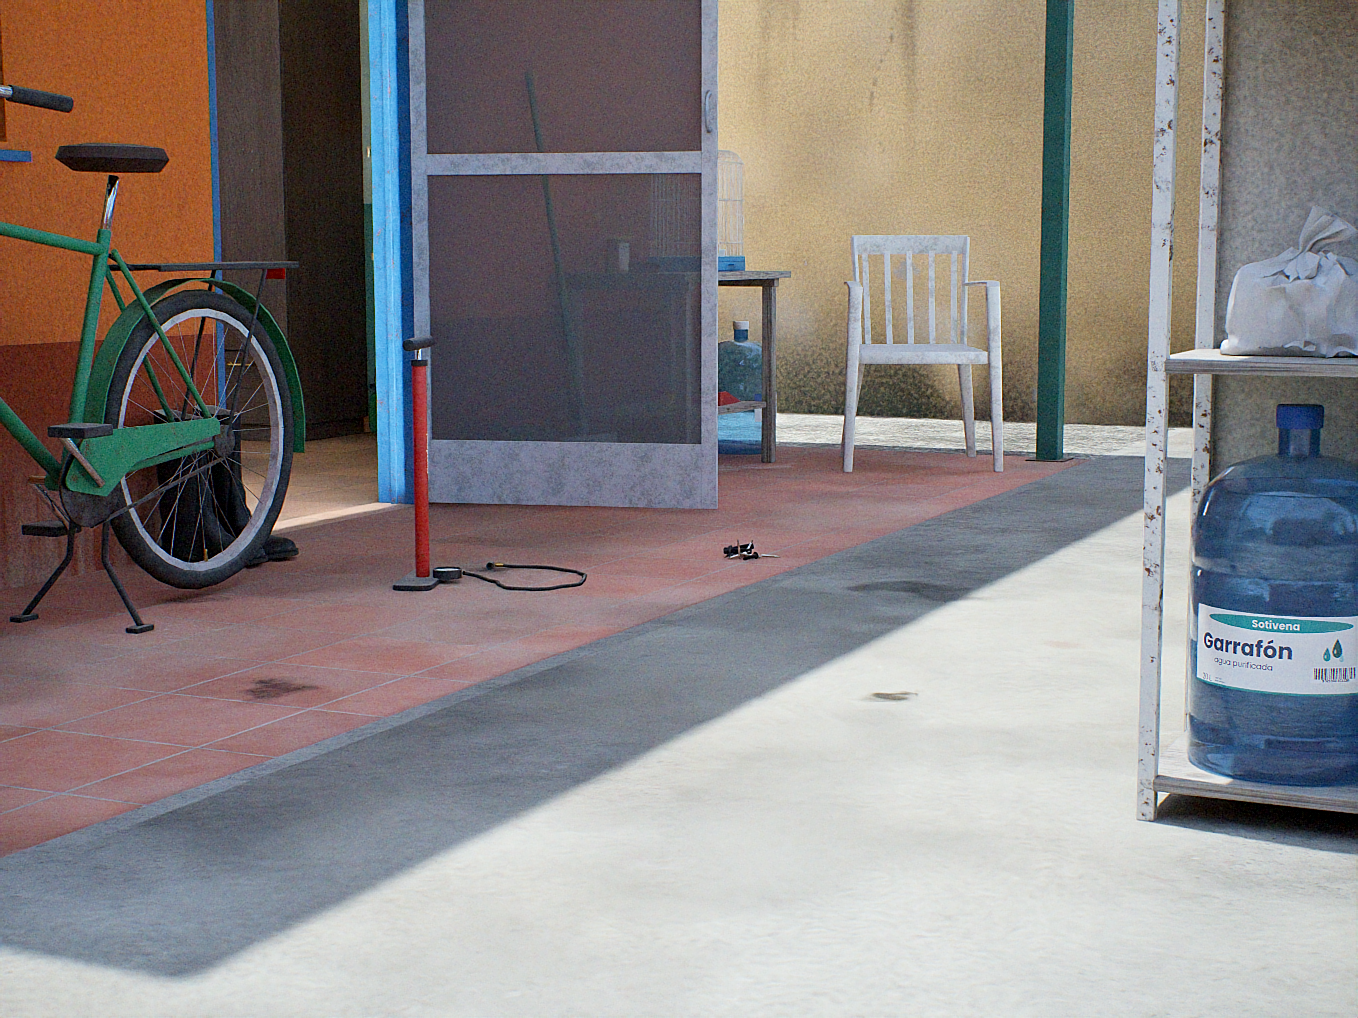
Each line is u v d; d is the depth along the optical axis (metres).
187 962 2.261
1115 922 2.389
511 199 6.096
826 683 3.698
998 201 9.224
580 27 5.993
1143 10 8.861
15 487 4.745
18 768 3.107
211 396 5.362
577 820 2.815
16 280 4.715
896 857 2.643
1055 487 6.720
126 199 5.032
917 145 9.353
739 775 3.053
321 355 8.414
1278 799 2.730
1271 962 2.257
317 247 8.350
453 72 6.083
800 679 3.733
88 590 4.721
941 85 9.275
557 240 6.084
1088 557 5.200
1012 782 3.013
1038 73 9.083
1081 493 6.555
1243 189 2.983
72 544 4.296
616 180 6.027
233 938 2.338
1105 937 2.337
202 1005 2.133
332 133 8.403
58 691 3.645
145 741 3.273
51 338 4.825
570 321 6.107
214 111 5.315
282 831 2.766
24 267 4.735
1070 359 9.167
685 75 5.950
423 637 4.142
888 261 7.647
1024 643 4.070
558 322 6.114
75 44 4.848
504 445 6.182
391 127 6.178
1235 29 2.963
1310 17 2.918
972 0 9.171
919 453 7.841
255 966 2.247
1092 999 2.145
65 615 4.400
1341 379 2.956
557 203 6.070
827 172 9.551
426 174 6.126
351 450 7.990
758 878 2.555
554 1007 2.123
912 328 7.602
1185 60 8.811
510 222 6.105
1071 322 9.146
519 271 6.118
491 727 3.362
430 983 2.193
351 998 2.150
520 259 6.113
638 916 2.411
